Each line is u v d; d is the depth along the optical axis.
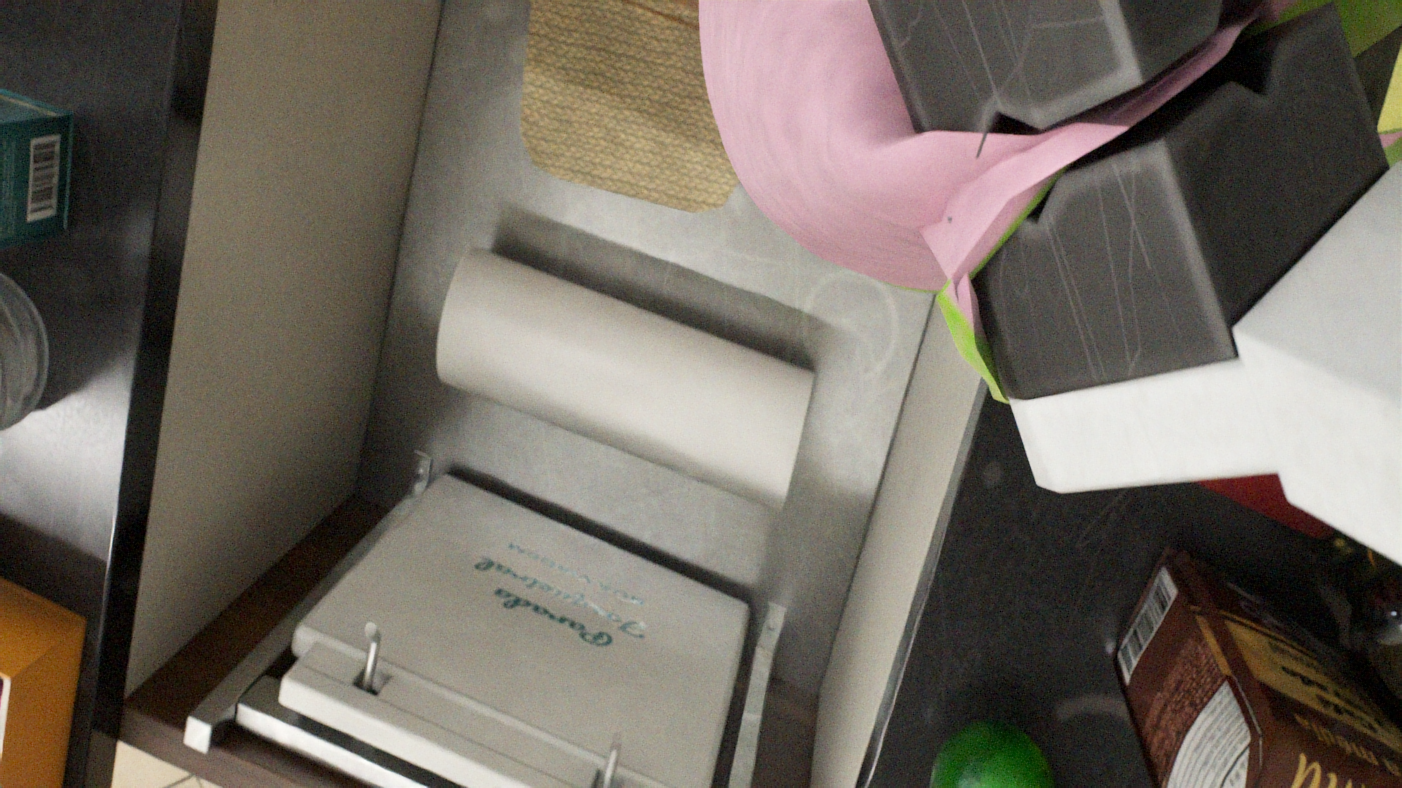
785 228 0.149
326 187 0.728
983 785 0.493
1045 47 0.059
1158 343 0.060
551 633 0.754
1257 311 0.057
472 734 0.648
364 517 0.896
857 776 0.586
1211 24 0.059
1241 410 0.058
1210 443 0.060
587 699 0.706
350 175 0.758
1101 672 0.525
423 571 0.766
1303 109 0.062
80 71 0.541
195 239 0.593
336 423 0.848
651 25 0.811
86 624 0.601
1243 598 0.474
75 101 0.545
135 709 0.645
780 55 0.098
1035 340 0.067
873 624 0.682
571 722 0.682
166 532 0.644
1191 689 0.429
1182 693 0.434
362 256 0.814
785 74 0.095
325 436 0.834
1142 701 0.465
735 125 0.129
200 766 0.645
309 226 0.719
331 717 0.635
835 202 0.086
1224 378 0.058
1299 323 0.056
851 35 0.087
